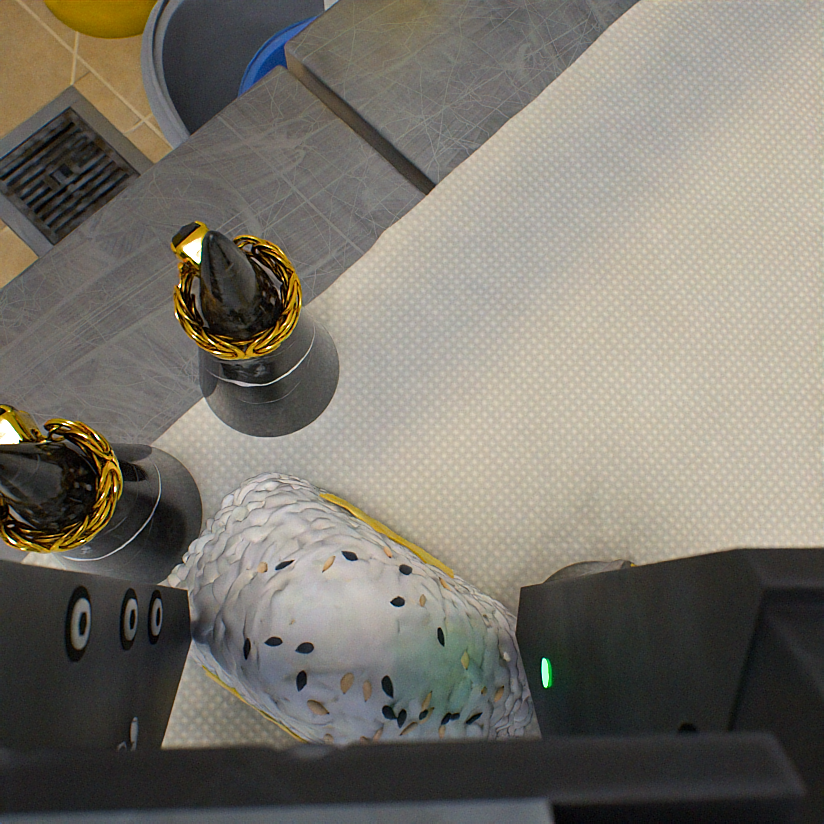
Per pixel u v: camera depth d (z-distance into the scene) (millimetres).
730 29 251
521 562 205
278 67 239
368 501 207
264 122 234
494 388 217
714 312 226
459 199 230
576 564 202
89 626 91
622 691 93
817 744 54
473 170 233
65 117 1155
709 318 225
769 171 240
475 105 240
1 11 1190
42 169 1134
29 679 76
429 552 204
